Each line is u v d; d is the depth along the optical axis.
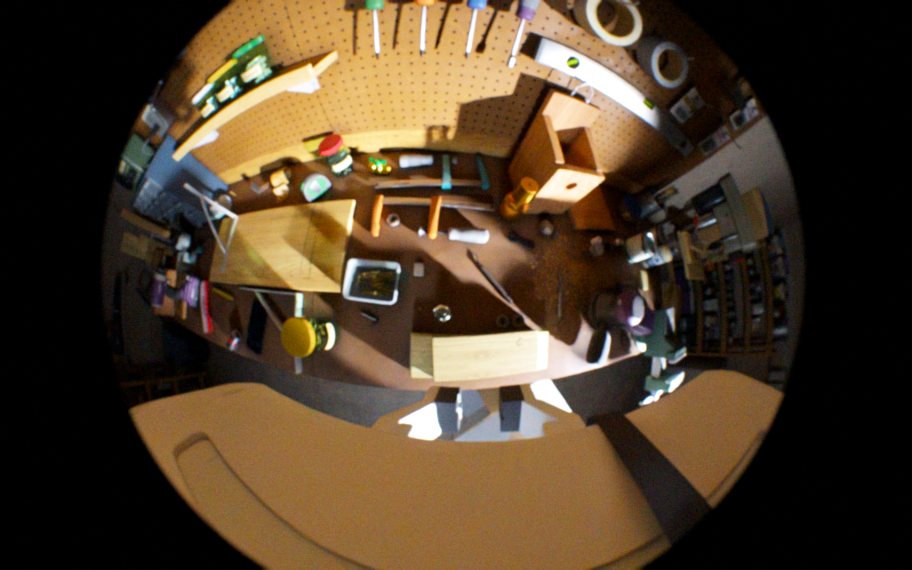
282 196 0.440
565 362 0.432
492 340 0.371
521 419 0.064
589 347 0.411
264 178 0.446
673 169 0.350
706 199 0.355
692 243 0.457
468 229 0.441
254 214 0.401
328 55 0.155
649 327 0.365
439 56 0.222
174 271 0.285
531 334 0.381
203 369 0.843
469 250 0.462
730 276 0.659
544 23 0.119
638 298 0.343
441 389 0.081
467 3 0.092
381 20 0.124
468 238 0.443
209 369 0.873
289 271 0.388
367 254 0.436
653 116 0.206
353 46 0.166
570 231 0.507
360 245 0.439
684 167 0.311
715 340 0.884
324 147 0.359
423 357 0.370
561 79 0.238
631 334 0.468
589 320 0.459
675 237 0.600
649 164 0.387
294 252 0.398
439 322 0.424
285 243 0.399
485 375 0.356
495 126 0.410
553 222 0.505
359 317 0.407
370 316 0.410
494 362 0.363
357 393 1.133
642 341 0.443
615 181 0.538
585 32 0.107
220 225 0.393
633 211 0.514
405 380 0.390
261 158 0.385
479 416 1.184
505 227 0.485
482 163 0.494
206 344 0.894
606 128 0.330
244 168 0.389
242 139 0.272
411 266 0.441
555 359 0.431
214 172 0.318
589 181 0.341
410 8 0.109
